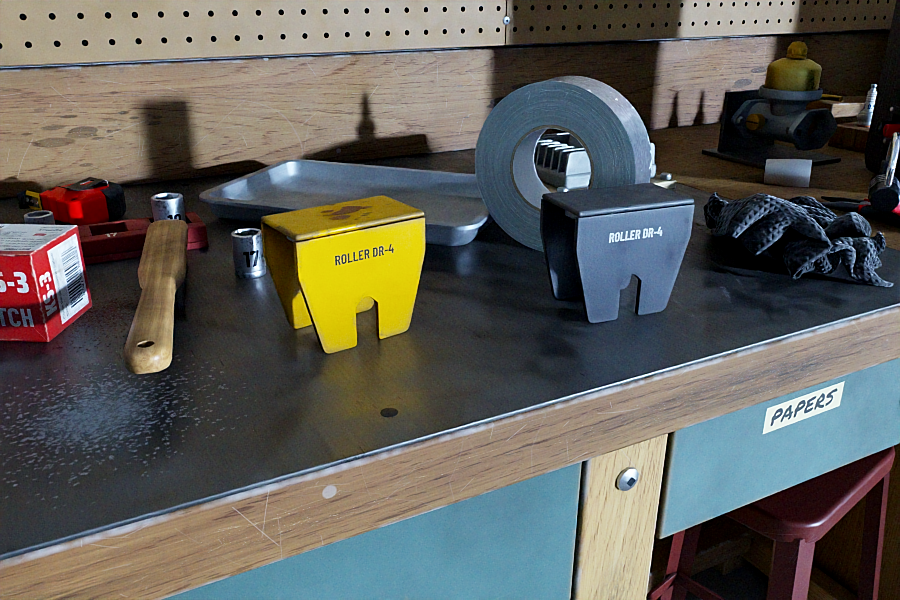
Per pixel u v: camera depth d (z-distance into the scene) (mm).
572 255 559
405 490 406
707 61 1199
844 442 644
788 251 596
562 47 1069
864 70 1374
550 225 543
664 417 484
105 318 536
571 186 786
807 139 948
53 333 504
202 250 668
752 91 1013
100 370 465
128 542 342
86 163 841
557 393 441
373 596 456
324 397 436
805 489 856
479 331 518
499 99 1050
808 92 937
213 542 362
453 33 964
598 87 620
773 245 633
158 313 447
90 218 721
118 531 338
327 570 433
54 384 449
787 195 842
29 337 499
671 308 554
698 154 1035
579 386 449
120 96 834
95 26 781
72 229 525
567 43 1108
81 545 332
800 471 628
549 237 546
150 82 843
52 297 502
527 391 443
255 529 371
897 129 860
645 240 521
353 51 913
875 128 940
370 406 427
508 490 478
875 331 563
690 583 1286
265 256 490
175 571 358
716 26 1155
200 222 675
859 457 664
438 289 587
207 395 438
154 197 670
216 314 542
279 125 924
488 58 1022
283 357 482
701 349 494
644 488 540
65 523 335
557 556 522
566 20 1032
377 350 491
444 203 793
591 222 499
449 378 457
